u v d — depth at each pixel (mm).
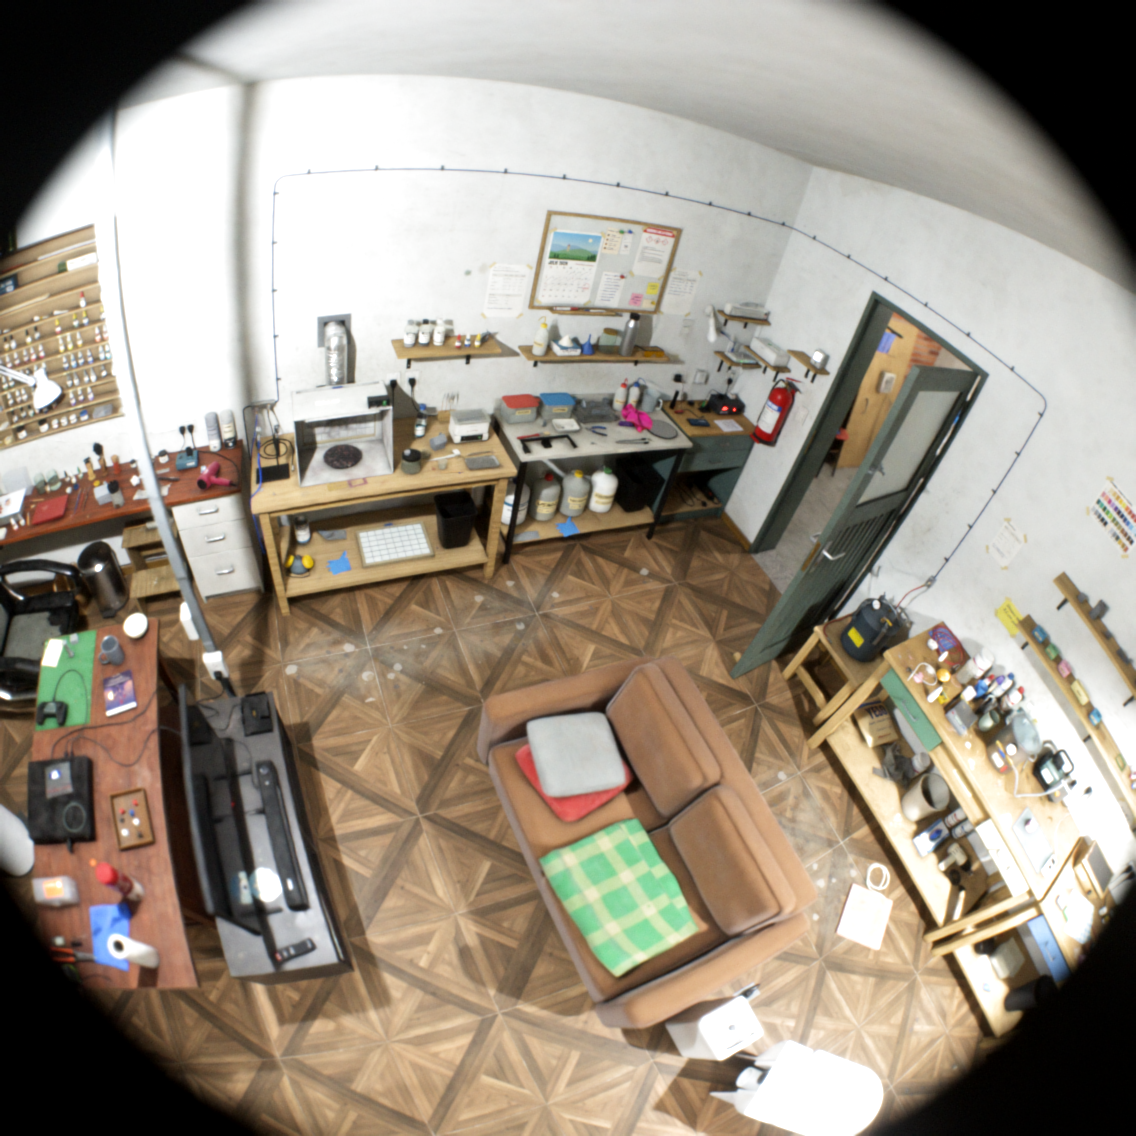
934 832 2404
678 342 3395
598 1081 1609
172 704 2373
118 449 2293
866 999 1923
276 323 2309
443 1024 1701
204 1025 1379
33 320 1539
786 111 1449
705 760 1941
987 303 2013
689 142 2373
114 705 1576
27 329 1570
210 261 1924
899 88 764
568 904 1785
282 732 2178
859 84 859
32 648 1840
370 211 2117
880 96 883
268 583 3038
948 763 2107
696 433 3480
